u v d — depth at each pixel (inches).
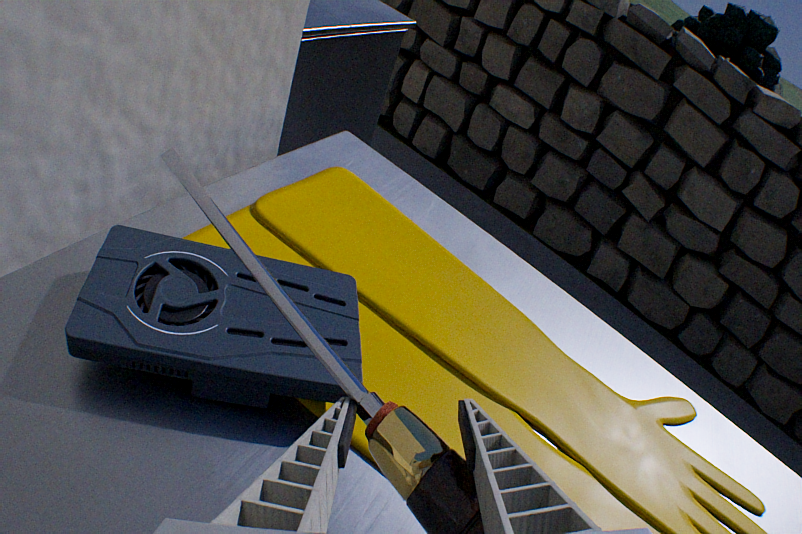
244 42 14.32
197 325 9.27
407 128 106.32
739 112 76.16
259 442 9.34
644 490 11.90
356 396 6.32
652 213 86.70
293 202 14.92
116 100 11.37
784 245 75.92
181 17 11.83
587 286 93.04
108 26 10.14
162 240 10.50
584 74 84.78
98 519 7.15
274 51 15.73
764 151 73.30
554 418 12.66
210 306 10.02
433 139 103.76
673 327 90.73
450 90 98.84
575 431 12.60
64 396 8.28
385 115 112.92
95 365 8.99
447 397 11.86
